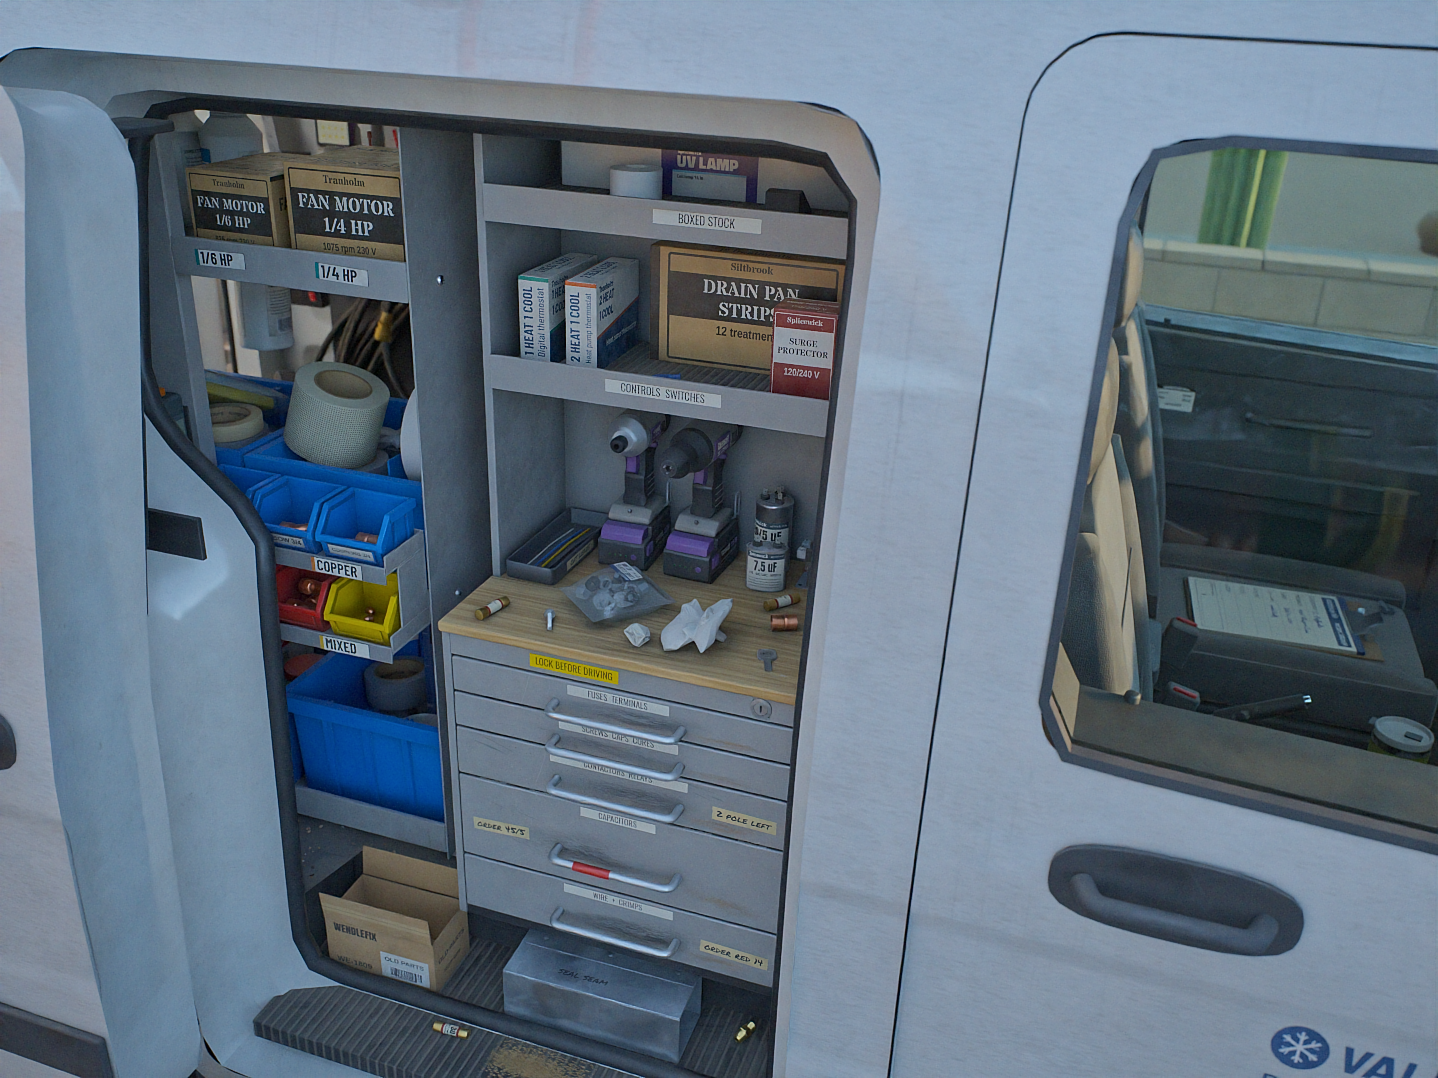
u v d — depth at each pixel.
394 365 2.960
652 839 1.636
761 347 1.613
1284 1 1.000
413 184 1.517
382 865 1.900
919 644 1.173
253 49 1.275
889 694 1.195
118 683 1.403
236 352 3.218
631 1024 1.722
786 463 1.752
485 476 1.815
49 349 1.235
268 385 2.079
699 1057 1.736
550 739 1.609
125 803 1.445
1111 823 1.151
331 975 1.837
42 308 1.218
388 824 1.921
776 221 1.410
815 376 1.509
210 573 1.560
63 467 1.276
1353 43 1.013
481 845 1.741
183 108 1.512
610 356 1.638
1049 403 1.085
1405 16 0.975
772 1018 1.590
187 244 1.630
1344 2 0.987
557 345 1.629
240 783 1.668
